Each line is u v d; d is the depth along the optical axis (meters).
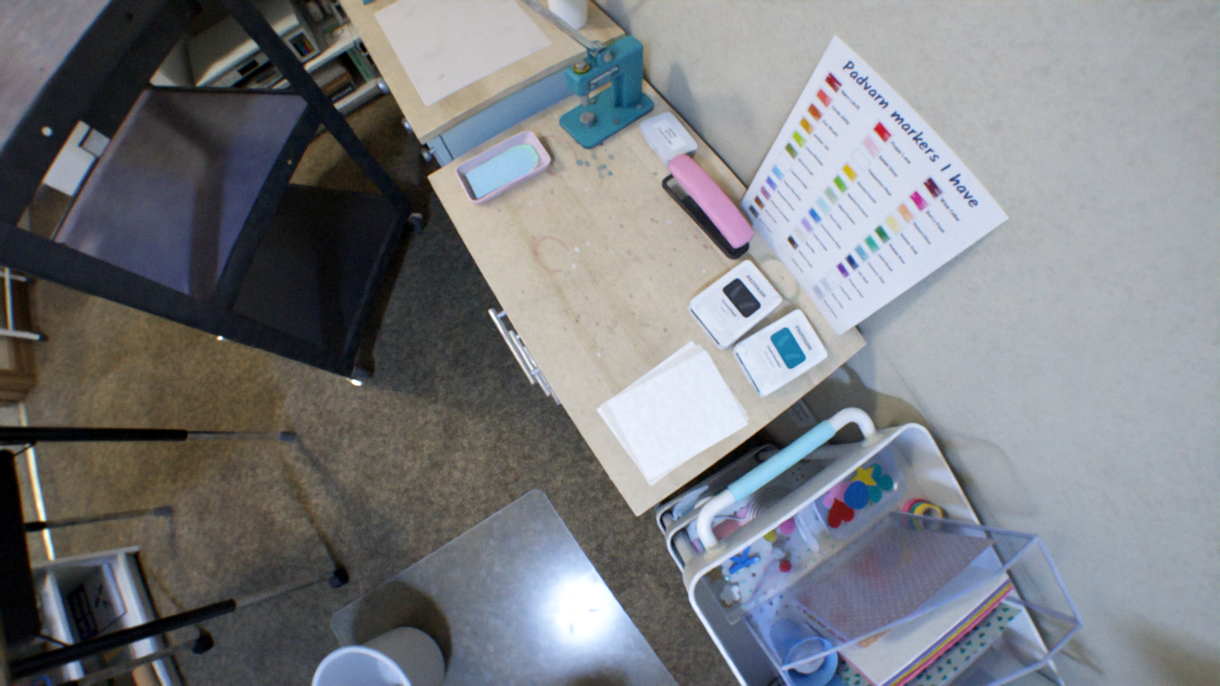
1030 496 0.418
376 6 0.640
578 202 0.602
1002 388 0.391
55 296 1.443
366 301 1.216
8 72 0.393
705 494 1.202
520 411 1.332
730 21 0.437
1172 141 0.174
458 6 0.631
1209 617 0.263
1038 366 0.337
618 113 0.625
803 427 0.967
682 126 0.609
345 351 1.169
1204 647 0.276
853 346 0.554
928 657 0.344
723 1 0.425
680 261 0.581
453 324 1.396
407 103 0.580
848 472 0.503
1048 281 0.291
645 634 1.180
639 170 0.614
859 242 0.450
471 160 0.603
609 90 0.636
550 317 0.564
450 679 1.140
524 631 1.180
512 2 0.630
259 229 0.774
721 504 0.516
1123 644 0.367
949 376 0.459
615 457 0.524
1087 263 0.254
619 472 0.520
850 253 0.470
